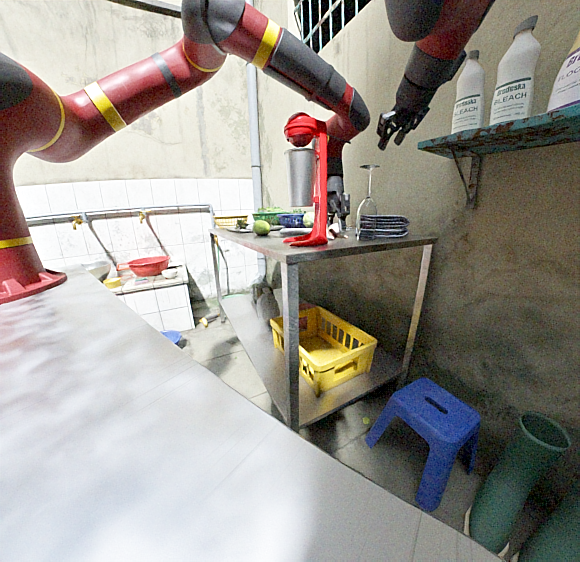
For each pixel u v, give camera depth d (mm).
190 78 470
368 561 53
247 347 1078
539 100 415
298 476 80
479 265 620
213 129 1853
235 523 65
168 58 431
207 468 83
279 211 1506
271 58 386
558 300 455
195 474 81
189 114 1734
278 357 996
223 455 89
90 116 399
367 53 798
